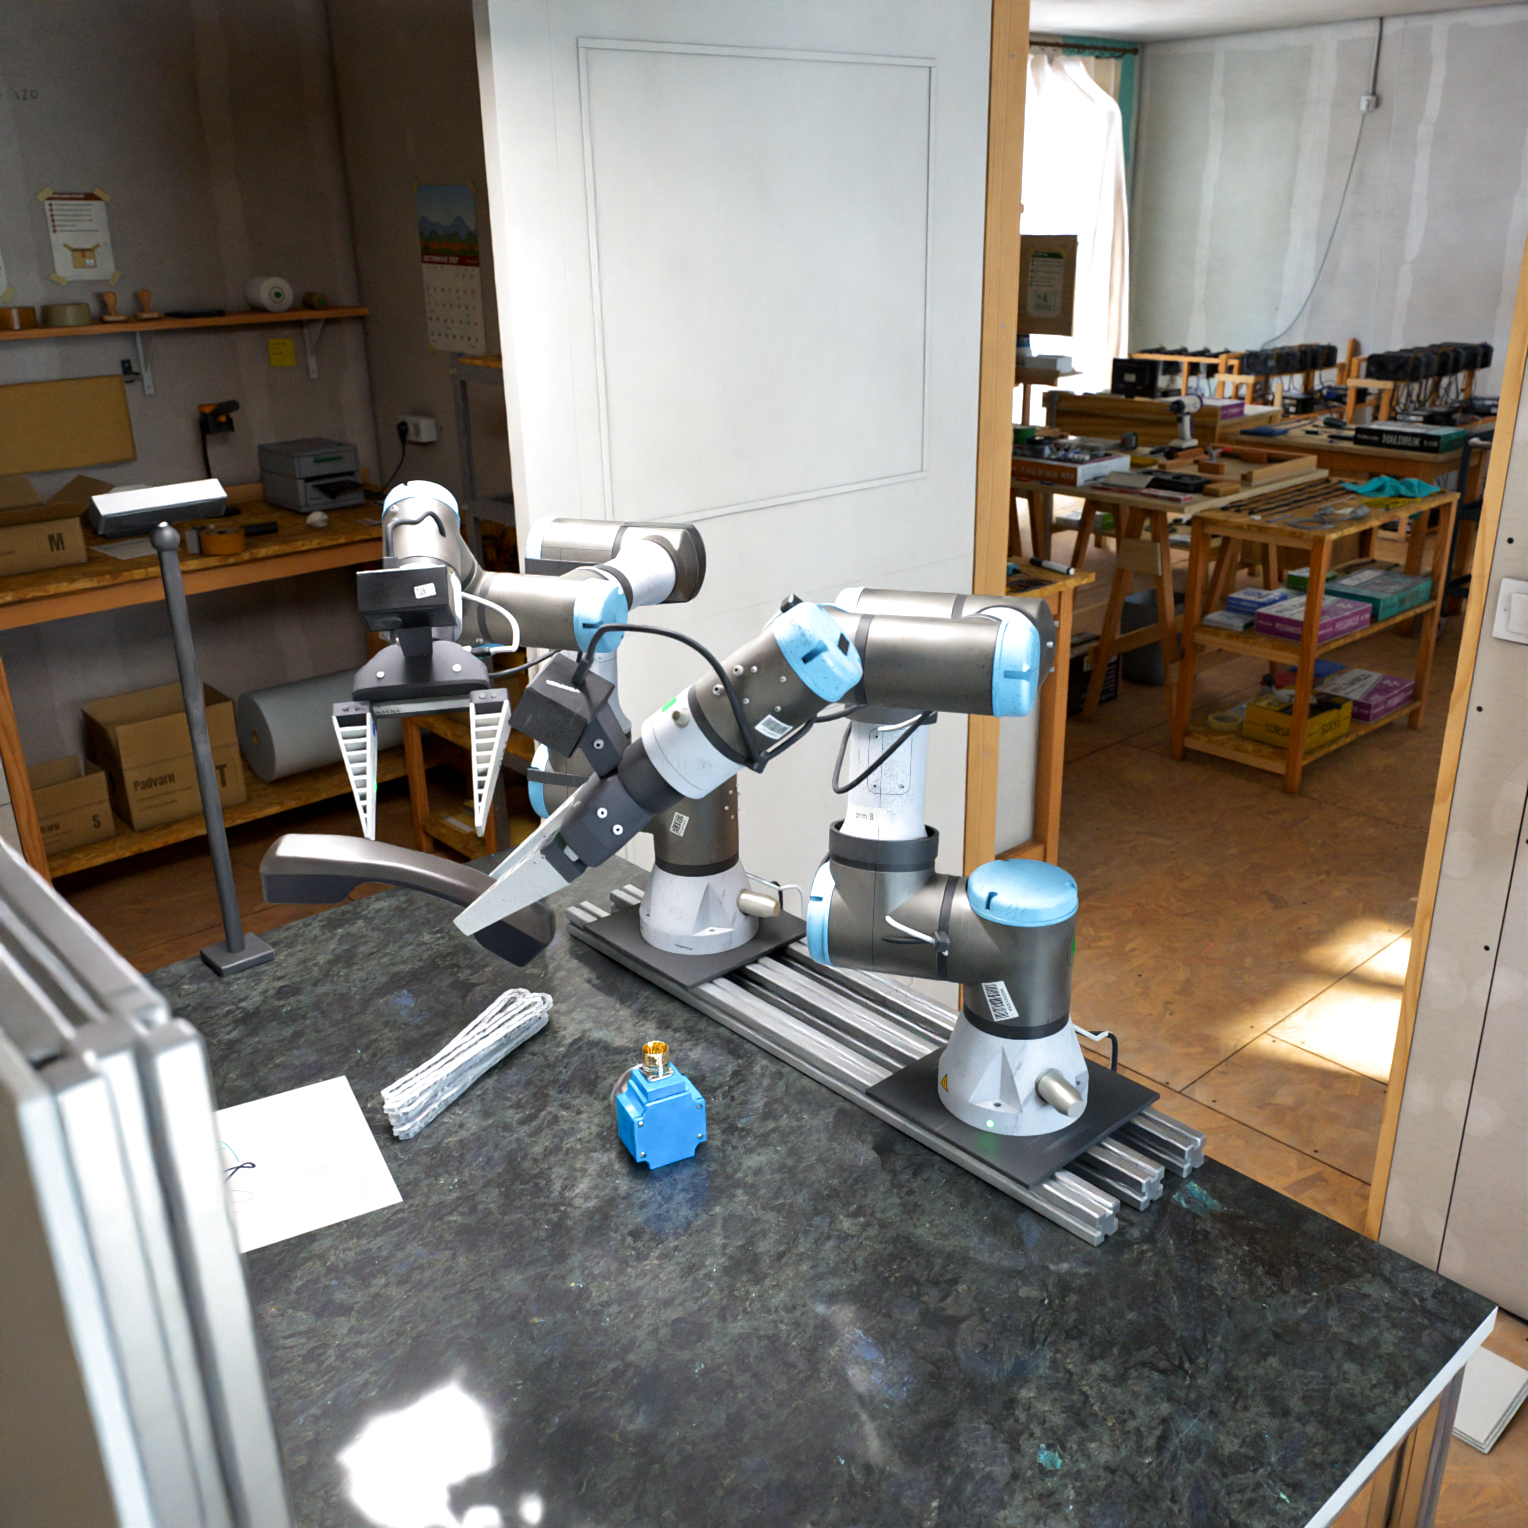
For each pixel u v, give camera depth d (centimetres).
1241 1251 110.7
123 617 399.8
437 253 382.8
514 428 202.4
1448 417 726.3
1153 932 347.9
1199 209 892.8
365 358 427.3
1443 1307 104.7
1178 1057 297.4
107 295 362.6
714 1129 126.6
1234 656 477.2
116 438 377.8
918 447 251.8
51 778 369.9
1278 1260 109.7
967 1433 94.9
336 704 108.7
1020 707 93.0
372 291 414.5
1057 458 468.2
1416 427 565.2
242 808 384.9
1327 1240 111.6
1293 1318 104.0
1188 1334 102.7
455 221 372.3
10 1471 46.8
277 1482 33.9
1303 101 828.2
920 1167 121.1
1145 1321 104.0
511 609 122.1
